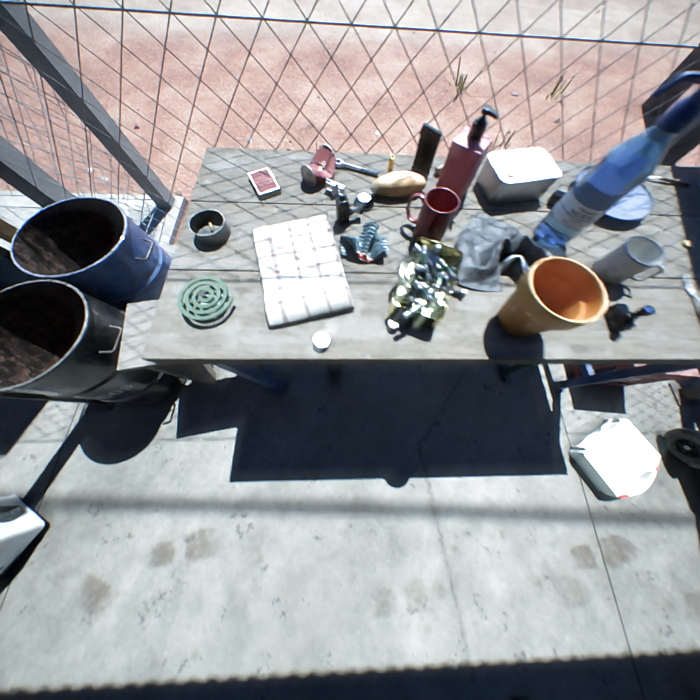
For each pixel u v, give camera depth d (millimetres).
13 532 848
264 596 907
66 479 1008
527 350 491
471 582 950
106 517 969
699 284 570
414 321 491
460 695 840
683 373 987
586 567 983
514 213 624
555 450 1135
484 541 998
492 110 465
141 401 1057
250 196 603
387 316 503
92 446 1055
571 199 497
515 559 982
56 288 789
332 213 596
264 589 914
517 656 881
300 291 484
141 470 1032
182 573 920
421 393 1200
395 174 588
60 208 874
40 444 1048
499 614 920
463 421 1162
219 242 542
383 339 485
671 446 1128
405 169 663
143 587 901
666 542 1026
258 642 863
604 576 975
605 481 1026
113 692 806
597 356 493
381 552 970
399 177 584
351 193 622
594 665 882
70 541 938
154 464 1041
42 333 866
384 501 1032
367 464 1079
